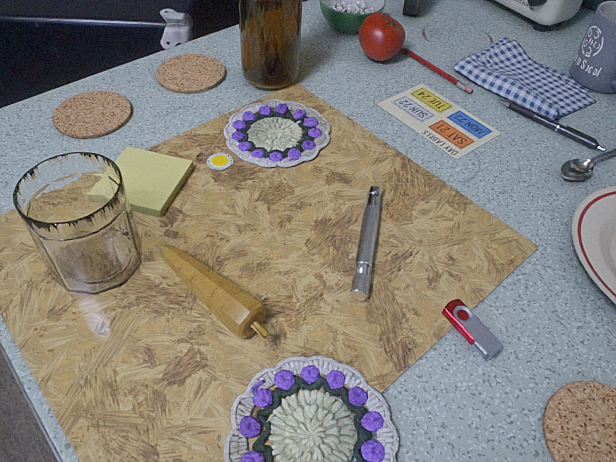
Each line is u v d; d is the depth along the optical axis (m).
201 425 0.348
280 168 0.532
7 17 0.743
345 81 0.657
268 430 0.343
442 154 0.563
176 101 0.611
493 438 0.352
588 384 0.376
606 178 0.548
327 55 0.700
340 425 0.349
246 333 0.384
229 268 0.440
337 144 0.563
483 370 0.387
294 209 0.492
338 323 0.408
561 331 0.414
